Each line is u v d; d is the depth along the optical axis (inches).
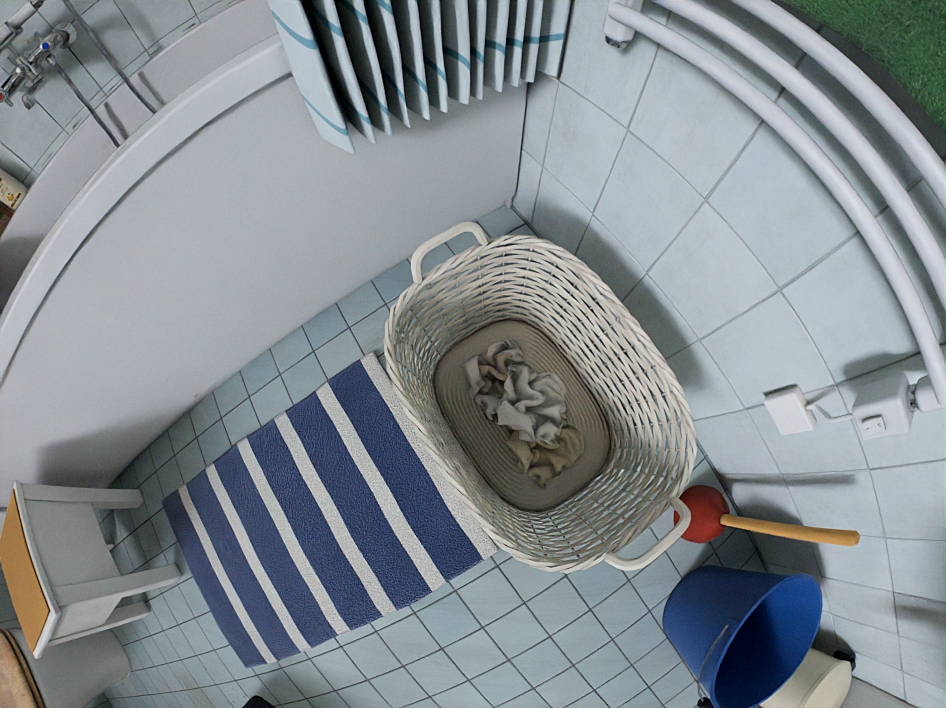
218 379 26.40
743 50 5.46
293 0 6.20
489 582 23.80
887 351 7.38
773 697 12.30
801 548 16.63
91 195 7.91
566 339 26.18
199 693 19.16
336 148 16.23
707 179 13.03
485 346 28.73
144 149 8.65
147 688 17.92
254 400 28.44
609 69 13.28
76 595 10.20
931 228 3.48
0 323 6.61
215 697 19.29
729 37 5.48
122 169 8.44
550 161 23.27
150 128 8.25
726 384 19.61
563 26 12.35
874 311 7.57
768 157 9.29
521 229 32.13
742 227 12.78
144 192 10.50
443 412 27.33
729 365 18.55
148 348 17.90
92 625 12.68
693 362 21.91
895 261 4.62
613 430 25.60
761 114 6.67
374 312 30.26
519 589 23.53
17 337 7.72
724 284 15.87
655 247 19.41
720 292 16.45
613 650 21.40
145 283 14.32
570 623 22.52
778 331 13.69
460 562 23.89
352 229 22.68
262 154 13.70
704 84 9.60
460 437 26.75
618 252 23.12
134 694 16.97
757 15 4.05
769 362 15.20
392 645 22.37
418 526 24.95
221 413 28.21
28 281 7.07
